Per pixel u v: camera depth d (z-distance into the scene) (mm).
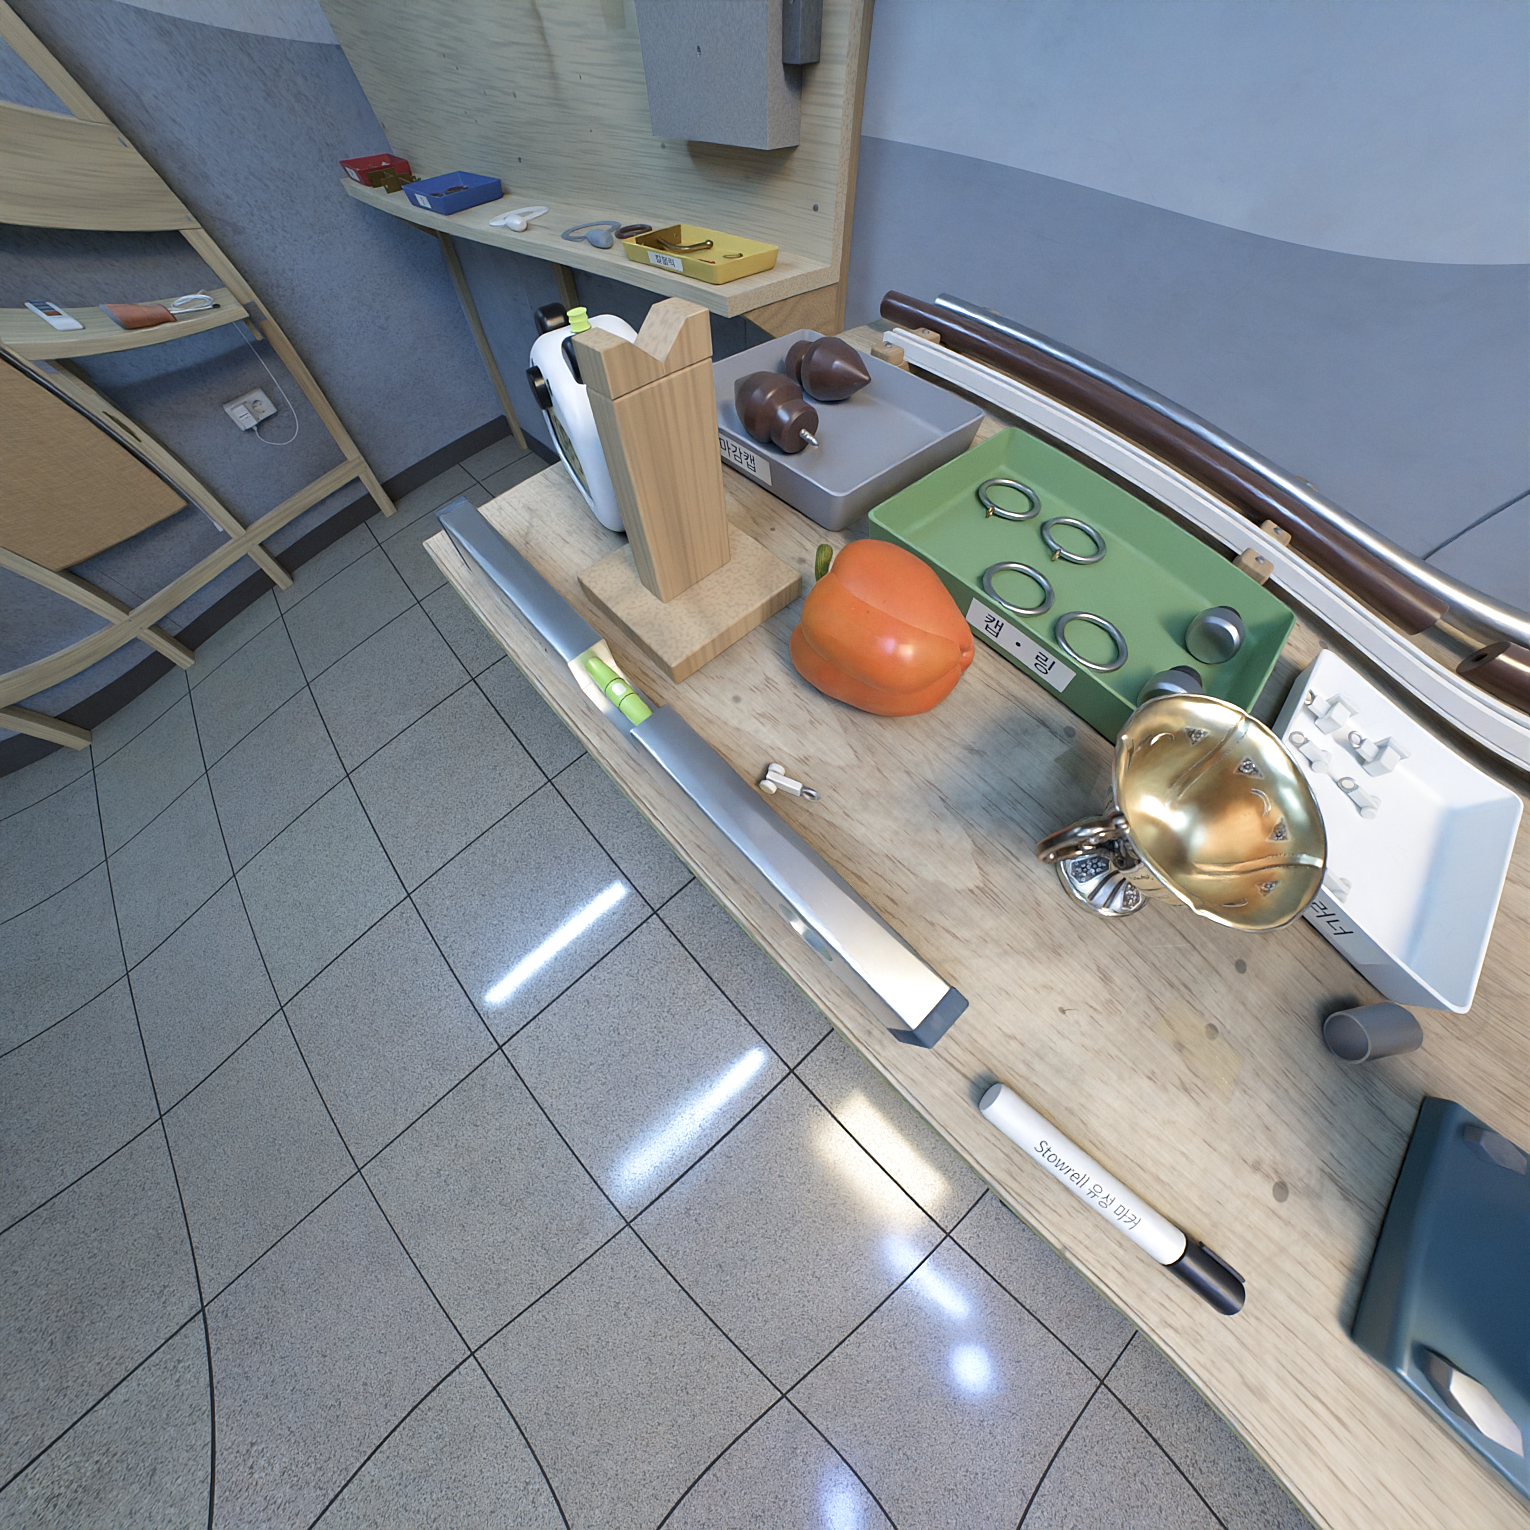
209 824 1213
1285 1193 180
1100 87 300
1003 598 313
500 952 1091
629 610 291
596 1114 961
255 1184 858
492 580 266
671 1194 903
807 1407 737
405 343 1393
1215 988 220
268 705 1377
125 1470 705
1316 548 309
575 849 1188
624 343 169
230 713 1370
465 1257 835
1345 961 221
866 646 224
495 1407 723
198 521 1275
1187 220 311
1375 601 297
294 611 1539
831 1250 860
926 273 493
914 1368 763
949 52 338
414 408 1572
